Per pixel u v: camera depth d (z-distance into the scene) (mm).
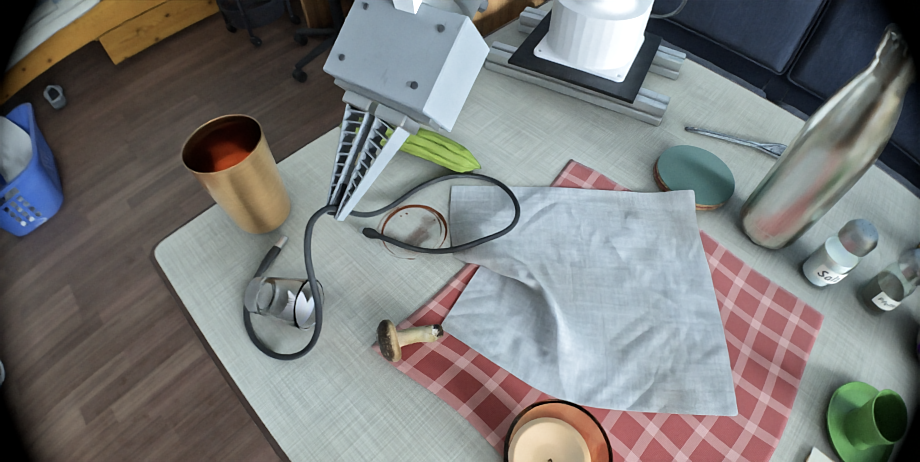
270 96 1754
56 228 1383
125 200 1449
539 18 644
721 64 1266
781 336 385
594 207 473
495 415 352
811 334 385
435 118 347
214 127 399
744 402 352
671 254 437
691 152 506
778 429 337
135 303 1219
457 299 412
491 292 415
